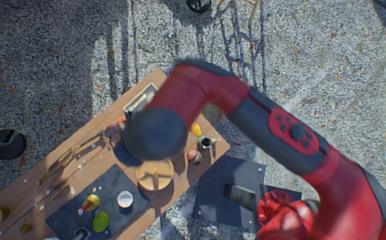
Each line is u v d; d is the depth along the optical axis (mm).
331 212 438
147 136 333
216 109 1749
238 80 407
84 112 1748
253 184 1877
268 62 2061
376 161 2147
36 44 1734
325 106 2126
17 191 911
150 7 1934
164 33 1922
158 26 1921
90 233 928
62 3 1815
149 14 1922
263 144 427
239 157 1903
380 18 2350
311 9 2217
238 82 403
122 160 434
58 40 1768
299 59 2124
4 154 1559
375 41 2325
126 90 1824
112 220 948
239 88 400
